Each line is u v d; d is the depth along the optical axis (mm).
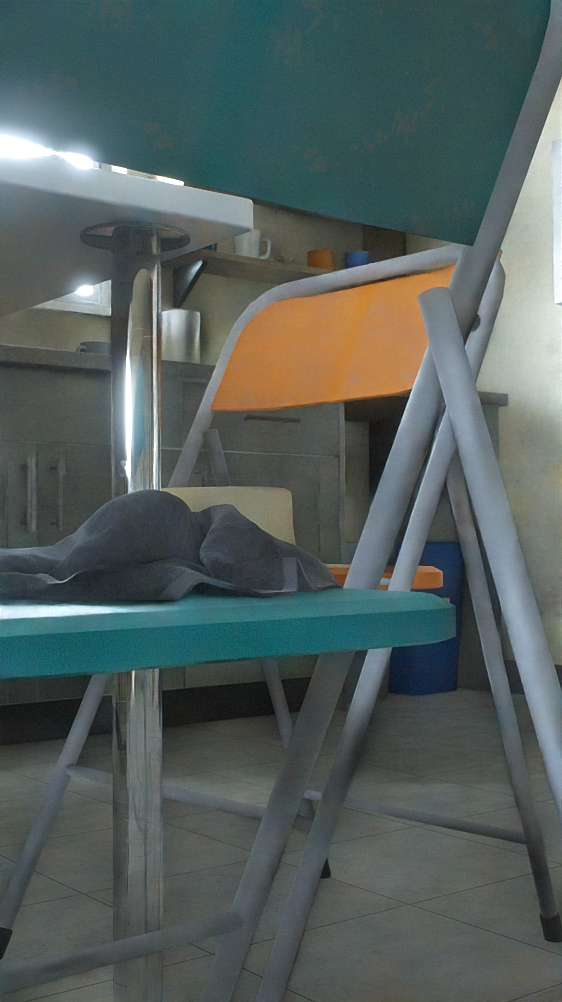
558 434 3598
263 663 1647
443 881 1682
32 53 493
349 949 1405
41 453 2834
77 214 927
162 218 940
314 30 568
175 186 932
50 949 1412
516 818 2058
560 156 3413
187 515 774
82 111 516
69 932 1473
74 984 1300
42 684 2818
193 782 2384
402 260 1472
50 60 498
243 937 871
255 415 3158
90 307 3557
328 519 3349
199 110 550
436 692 3732
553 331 3618
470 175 684
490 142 684
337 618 583
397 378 1404
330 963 1359
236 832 1973
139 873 956
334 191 617
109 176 898
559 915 1426
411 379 1381
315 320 1572
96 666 494
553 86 687
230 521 754
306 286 1590
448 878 1697
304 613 572
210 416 1613
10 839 1937
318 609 580
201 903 1588
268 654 554
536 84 684
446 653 3753
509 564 664
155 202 921
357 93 599
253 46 552
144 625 511
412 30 603
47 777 2445
